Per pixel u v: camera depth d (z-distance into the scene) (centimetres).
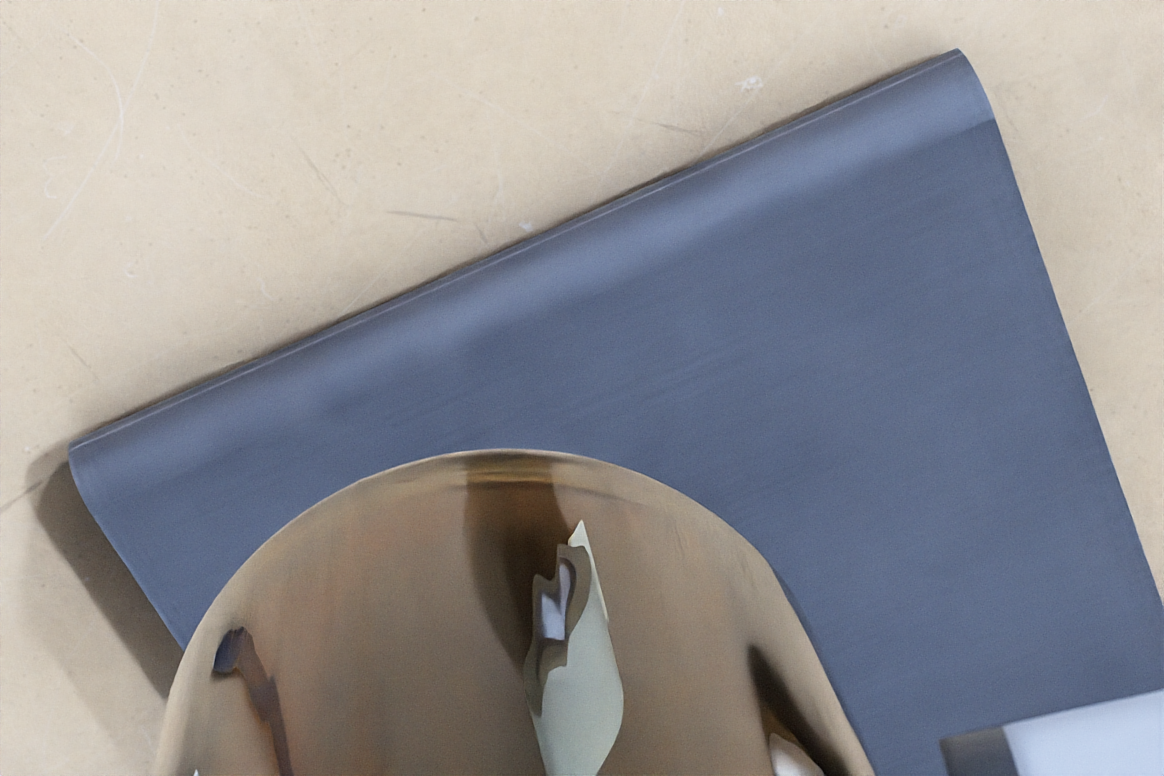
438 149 34.4
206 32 32.8
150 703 38.8
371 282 35.3
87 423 35.8
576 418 35.2
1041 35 35.1
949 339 35.6
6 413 35.5
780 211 33.9
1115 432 39.2
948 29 34.8
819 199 33.9
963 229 34.6
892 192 34.1
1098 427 37.0
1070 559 38.3
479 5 33.3
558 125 34.5
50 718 38.6
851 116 33.9
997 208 34.5
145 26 32.6
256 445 34.5
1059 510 37.7
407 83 33.7
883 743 39.7
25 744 38.8
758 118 35.0
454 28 33.4
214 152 33.8
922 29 34.7
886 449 36.5
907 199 34.2
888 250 34.6
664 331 34.7
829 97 35.0
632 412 35.3
